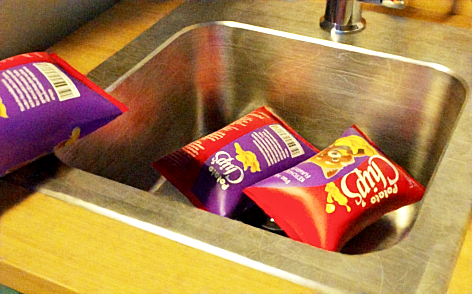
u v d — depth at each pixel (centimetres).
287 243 49.6
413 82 72.5
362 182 67.7
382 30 77.1
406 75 72.5
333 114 79.0
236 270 47.9
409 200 71.3
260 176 71.3
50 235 51.1
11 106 52.5
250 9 82.3
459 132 60.6
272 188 68.3
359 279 46.6
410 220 73.6
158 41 75.9
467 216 51.5
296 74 78.7
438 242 49.4
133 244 50.2
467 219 51.2
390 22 78.7
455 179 55.2
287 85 79.9
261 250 49.0
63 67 62.4
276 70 79.6
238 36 79.8
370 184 67.9
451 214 51.7
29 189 55.5
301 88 79.3
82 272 48.0
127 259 48.9
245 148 71.7
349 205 66.2
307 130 81.7
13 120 52.4
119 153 71.6
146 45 75.1
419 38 75.3
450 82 69.8
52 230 51.5
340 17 75.8
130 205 53.3
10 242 50.6
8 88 53.2
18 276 49.2
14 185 56.0
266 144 72.7
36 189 55.3
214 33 80.3
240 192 69.8
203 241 49.7
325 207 65.8
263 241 49.8
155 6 84.0
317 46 75.7
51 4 77.8
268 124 75.1
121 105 58.0
